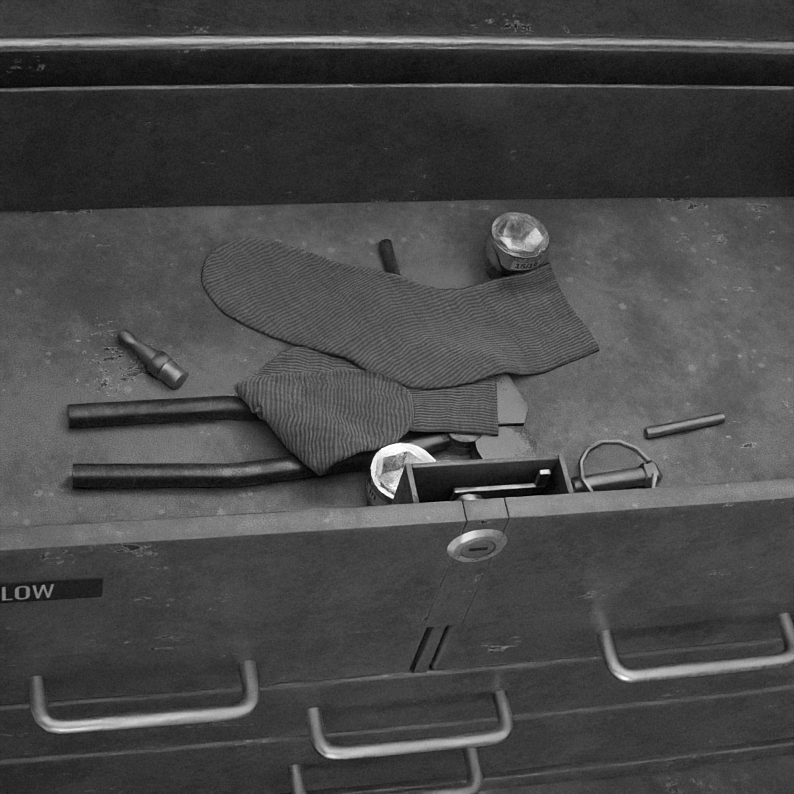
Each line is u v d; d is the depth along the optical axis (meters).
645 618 0.982
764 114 1.088
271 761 1.054
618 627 0.985
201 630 0.892
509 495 0.890
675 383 1.054
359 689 0.990
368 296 1.028
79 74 0.994
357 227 1.078
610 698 1.068
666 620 0.990
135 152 1.014
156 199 1.051
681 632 1.007
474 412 0.993
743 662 0.989
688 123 1.082
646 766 1.174
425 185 1.087
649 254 1.109
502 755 1.113
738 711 1.128
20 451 0.944
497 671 1.004
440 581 0.895
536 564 0.899
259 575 0.855
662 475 1.013
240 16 1.010
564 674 1.025
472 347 1.022
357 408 0.976
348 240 1.070
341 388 0.986
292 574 0.860
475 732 1.010
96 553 0.810
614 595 0.946
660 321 1.079
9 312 0.995
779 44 1.087
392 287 1.037
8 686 0.911
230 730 1.005
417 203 1.098
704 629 1.010
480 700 1.034
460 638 0.959
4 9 0.980
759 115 1.088
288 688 0.972
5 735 0.959
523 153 1.078
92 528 0.808
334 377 0.995
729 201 1.150
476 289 1.056
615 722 1.102
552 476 0.895
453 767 1.115
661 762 1.173
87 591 0.837
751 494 0.888
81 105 0.974
